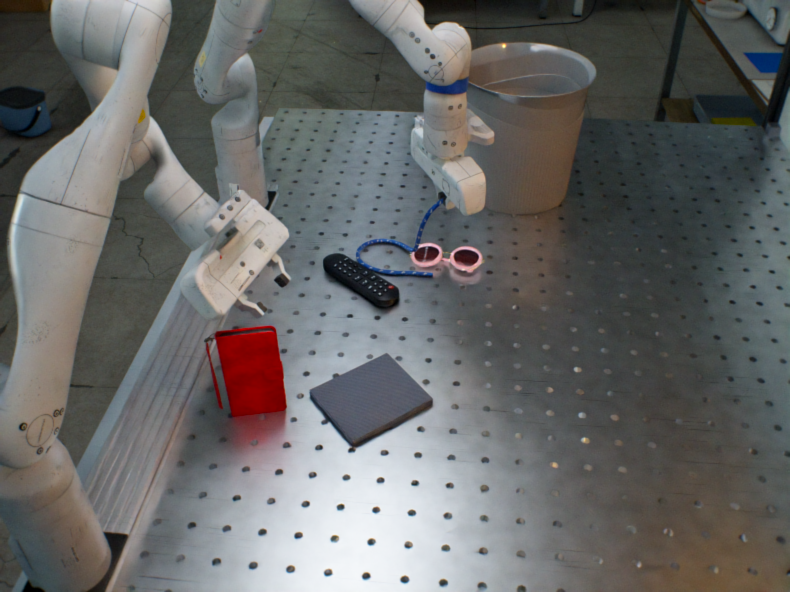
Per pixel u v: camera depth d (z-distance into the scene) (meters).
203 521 1.062
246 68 1.438
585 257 1.534
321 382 1.272
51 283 0.751
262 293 1.458
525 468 1.127
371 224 1.637
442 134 1.255
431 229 1.619
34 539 0.858
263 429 1.193
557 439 1.169
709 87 4.131
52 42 4.805
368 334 1.363
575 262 1.522
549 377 1.273
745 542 1.023
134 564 1.011
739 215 1.647
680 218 1.640
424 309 1.415
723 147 1.887
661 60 4.429
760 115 3.356
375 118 2.032
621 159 1.844
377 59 4.483
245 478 1.120
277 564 1.009
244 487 1.107
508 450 1.154
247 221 1.157
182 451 1.160
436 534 1.042
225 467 1.136
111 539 0.999
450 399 1.238
